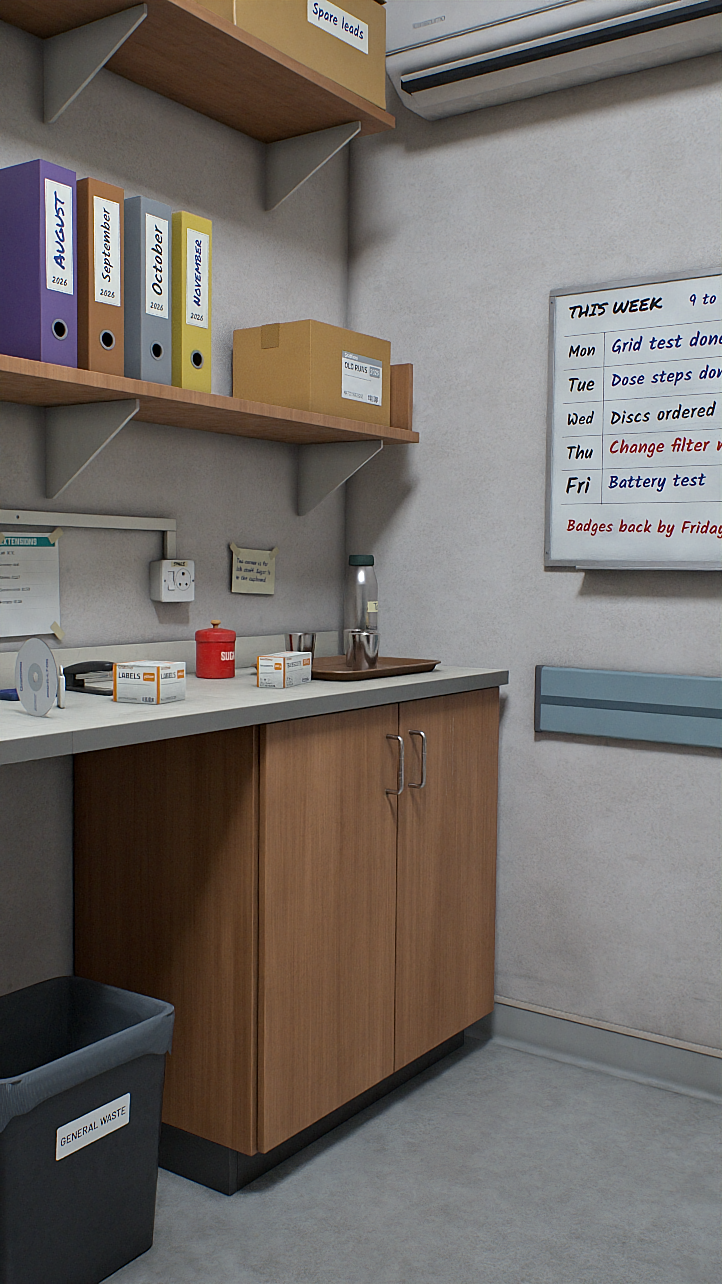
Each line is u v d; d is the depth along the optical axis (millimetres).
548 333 2679
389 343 2699
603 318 2592
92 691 2119
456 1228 2031
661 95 2505
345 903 2258
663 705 2540
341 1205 2100
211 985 2126
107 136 2317
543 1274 1901
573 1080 2623
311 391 2477
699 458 2484
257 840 2064
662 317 2516
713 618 2492
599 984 2680
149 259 2055
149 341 2065
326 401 2521
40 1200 1741
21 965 2236
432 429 2866
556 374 2662
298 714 2078
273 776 2060
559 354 2655
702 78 2454
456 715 2572
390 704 2356
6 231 1903
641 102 2531
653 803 2587
